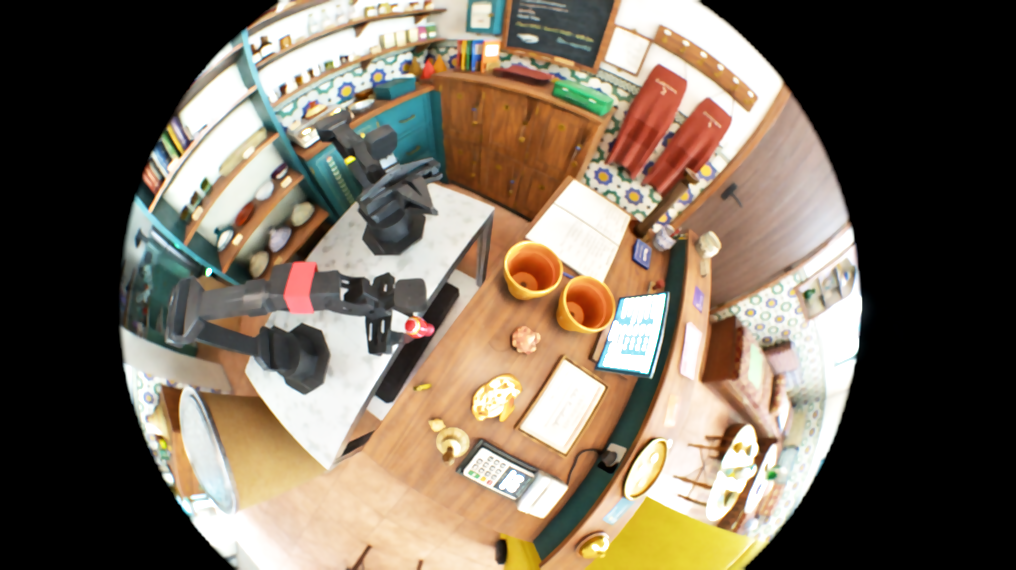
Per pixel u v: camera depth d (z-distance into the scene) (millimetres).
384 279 384
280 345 399
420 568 676
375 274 603
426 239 652
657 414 409
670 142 753
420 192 308
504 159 1230
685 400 421
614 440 481
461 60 775
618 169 1170
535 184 1283
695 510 841
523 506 384
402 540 826
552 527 386
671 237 673
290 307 231
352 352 525
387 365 544
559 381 545
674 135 706
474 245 1561
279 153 694
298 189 991
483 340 584
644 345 465
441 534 884
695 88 393
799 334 582
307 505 794
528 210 1520
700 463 1049
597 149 1142
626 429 468
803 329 524
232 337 249
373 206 311
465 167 1472
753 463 836
